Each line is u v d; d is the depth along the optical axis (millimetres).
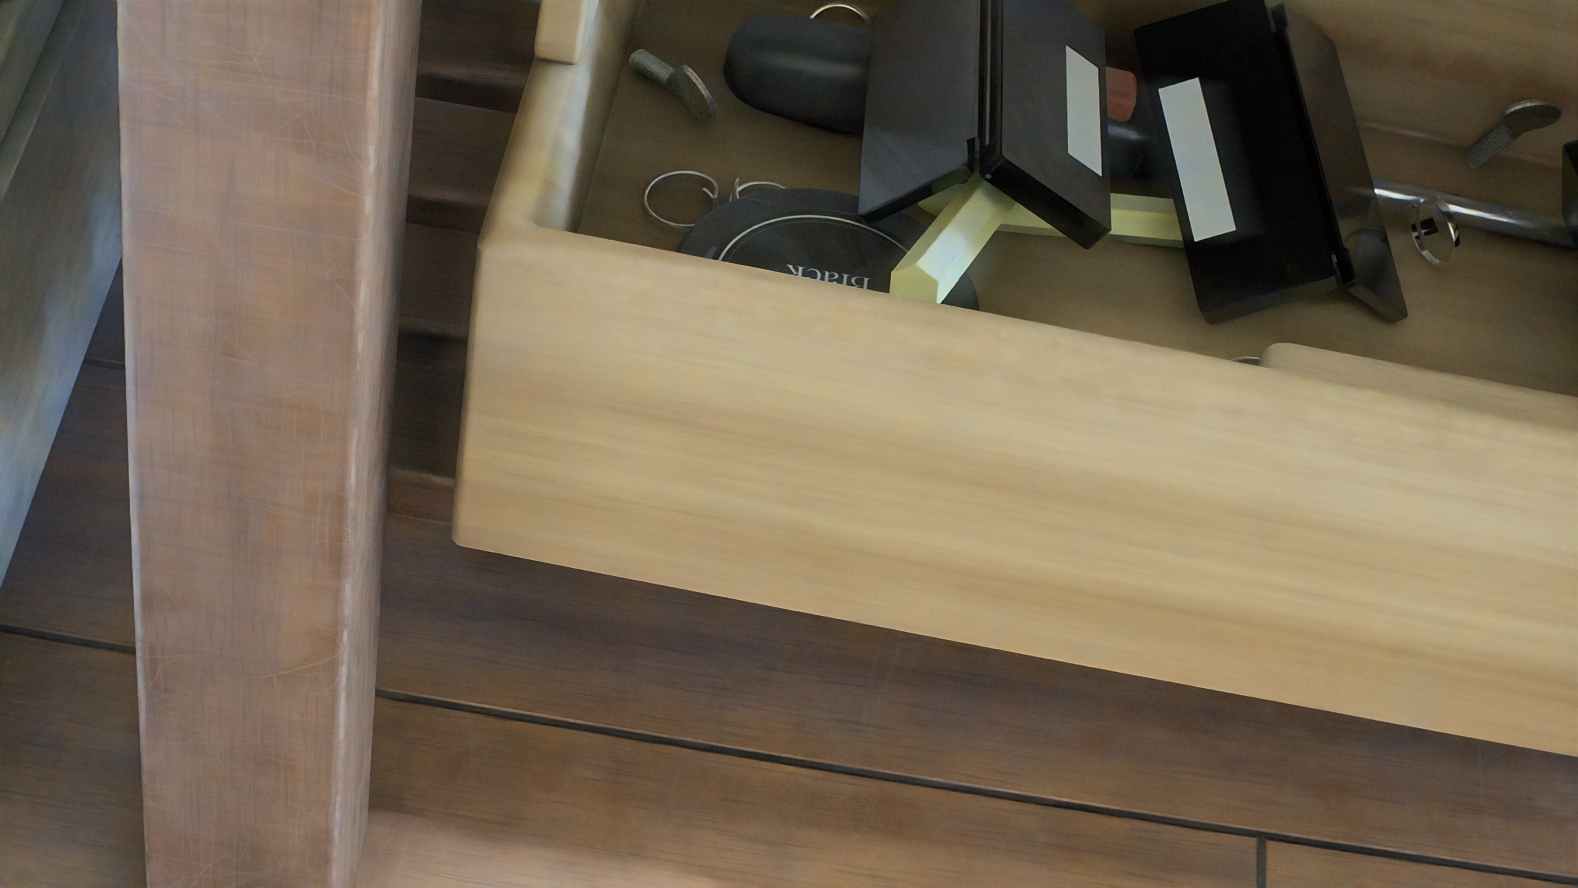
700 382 628
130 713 804
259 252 564
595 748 819
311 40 523
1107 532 646
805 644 855
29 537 841
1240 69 761
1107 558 652
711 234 701
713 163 766
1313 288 736
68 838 773
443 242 747
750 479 649
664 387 631
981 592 666
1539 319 771
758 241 702
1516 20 782
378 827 790
